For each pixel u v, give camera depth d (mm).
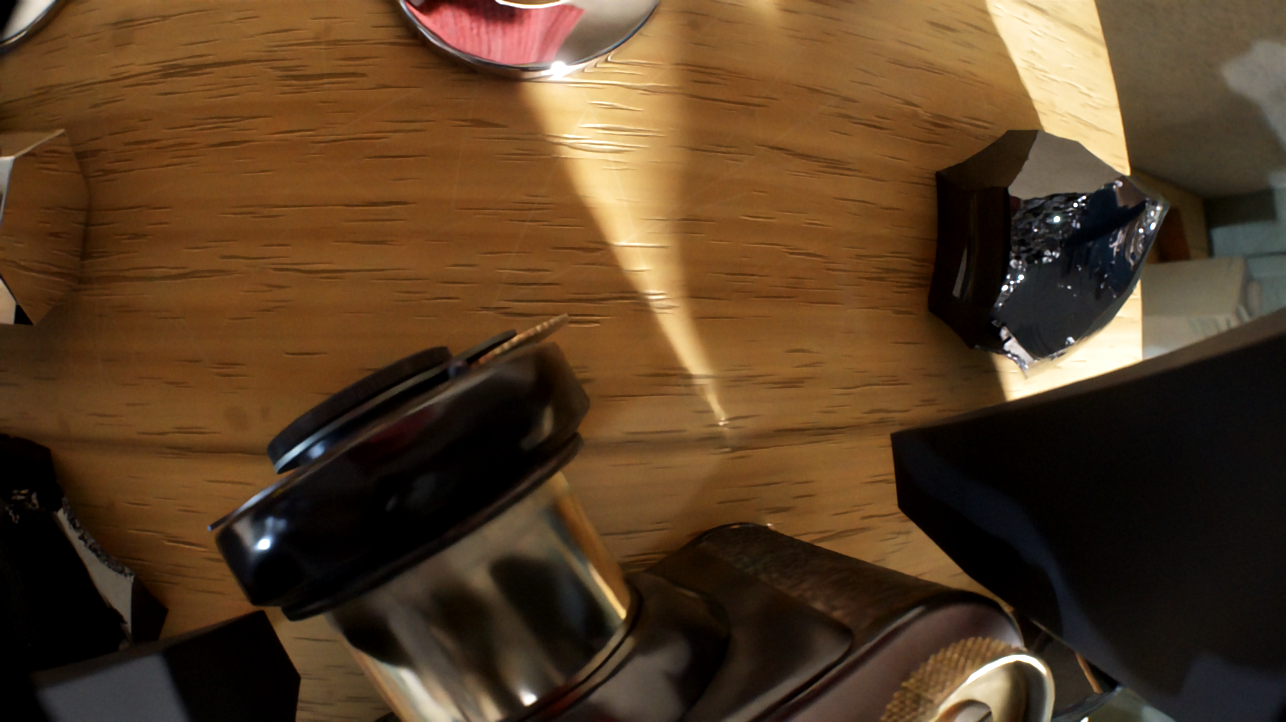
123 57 78
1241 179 625
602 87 106
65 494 69
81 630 58
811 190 118
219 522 59
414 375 65
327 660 90
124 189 80
